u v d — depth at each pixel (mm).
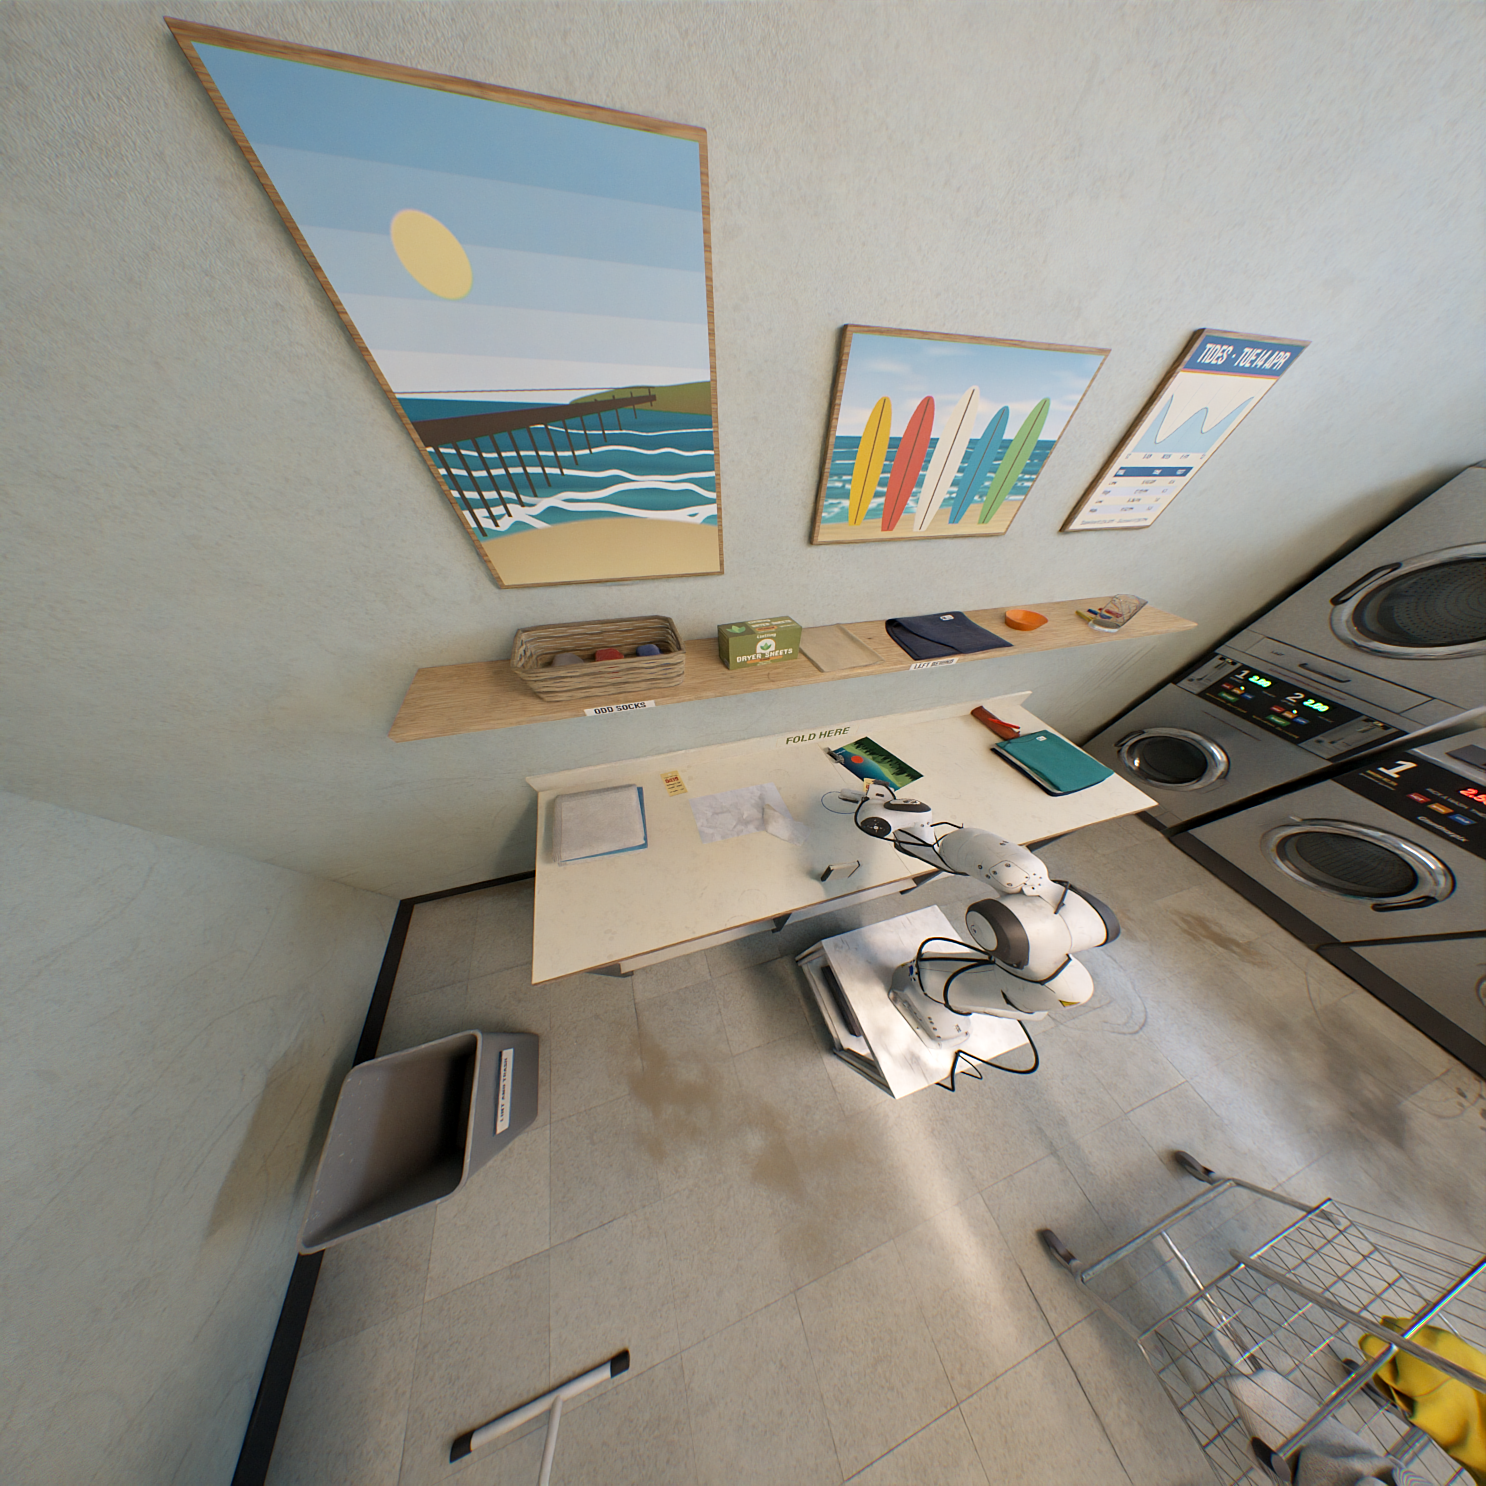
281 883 1273
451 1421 916
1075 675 1727
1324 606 1483
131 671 683
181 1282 837
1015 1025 995
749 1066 1414
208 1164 927
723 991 1586
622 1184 1196
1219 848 1991
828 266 512
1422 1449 876
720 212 454
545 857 1132
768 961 1675
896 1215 1171
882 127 436
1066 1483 891
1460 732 1713
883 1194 1201
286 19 318
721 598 891
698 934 990
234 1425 850
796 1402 950
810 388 614
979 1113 1345
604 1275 1073
